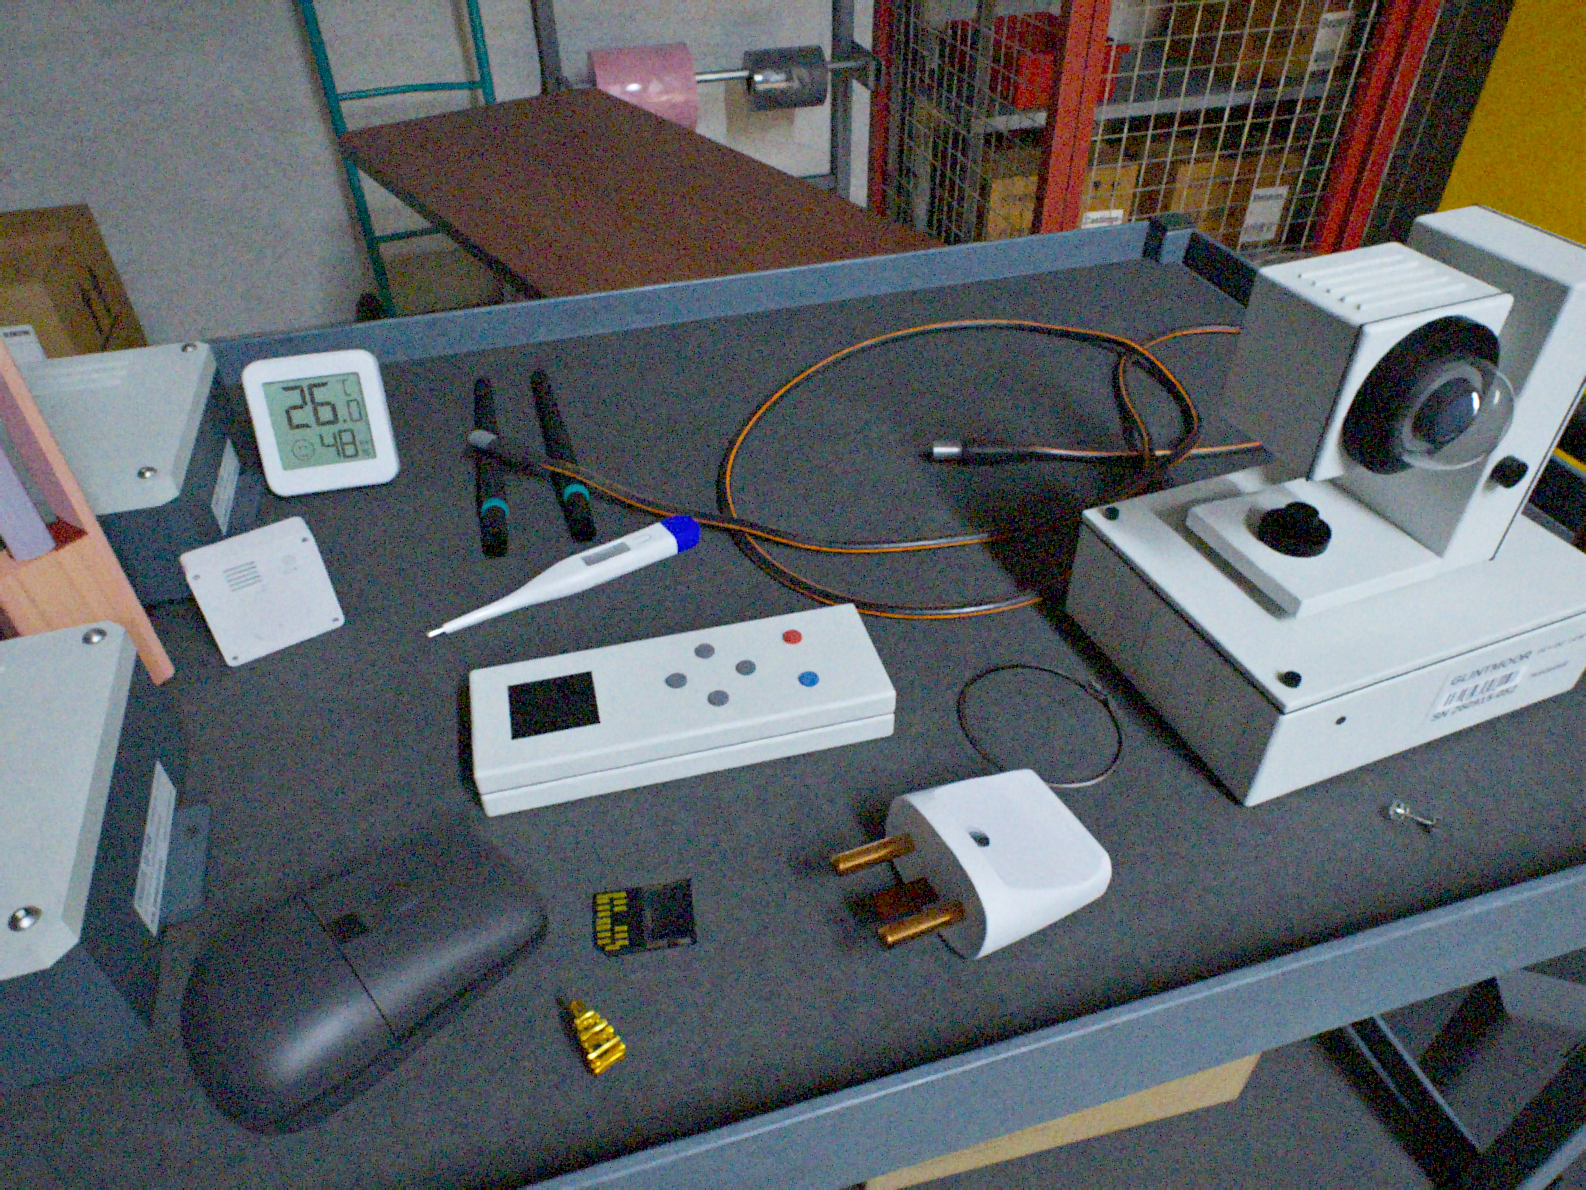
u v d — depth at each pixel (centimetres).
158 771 35.6
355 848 36.5
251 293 246.1
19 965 26.7
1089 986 32.3
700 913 34.4
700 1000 32.1
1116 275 72.2
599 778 37.5
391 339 63.6
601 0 229.9
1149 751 39.5
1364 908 34.3
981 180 244.9
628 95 215.7
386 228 245.8
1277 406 33.8
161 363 50.0
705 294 67.6
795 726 38.4
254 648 43.5
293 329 253.4
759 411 57.6
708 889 35.1
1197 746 38.8
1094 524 41.5
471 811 37.6
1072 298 69.5
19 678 33.7
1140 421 55.6
